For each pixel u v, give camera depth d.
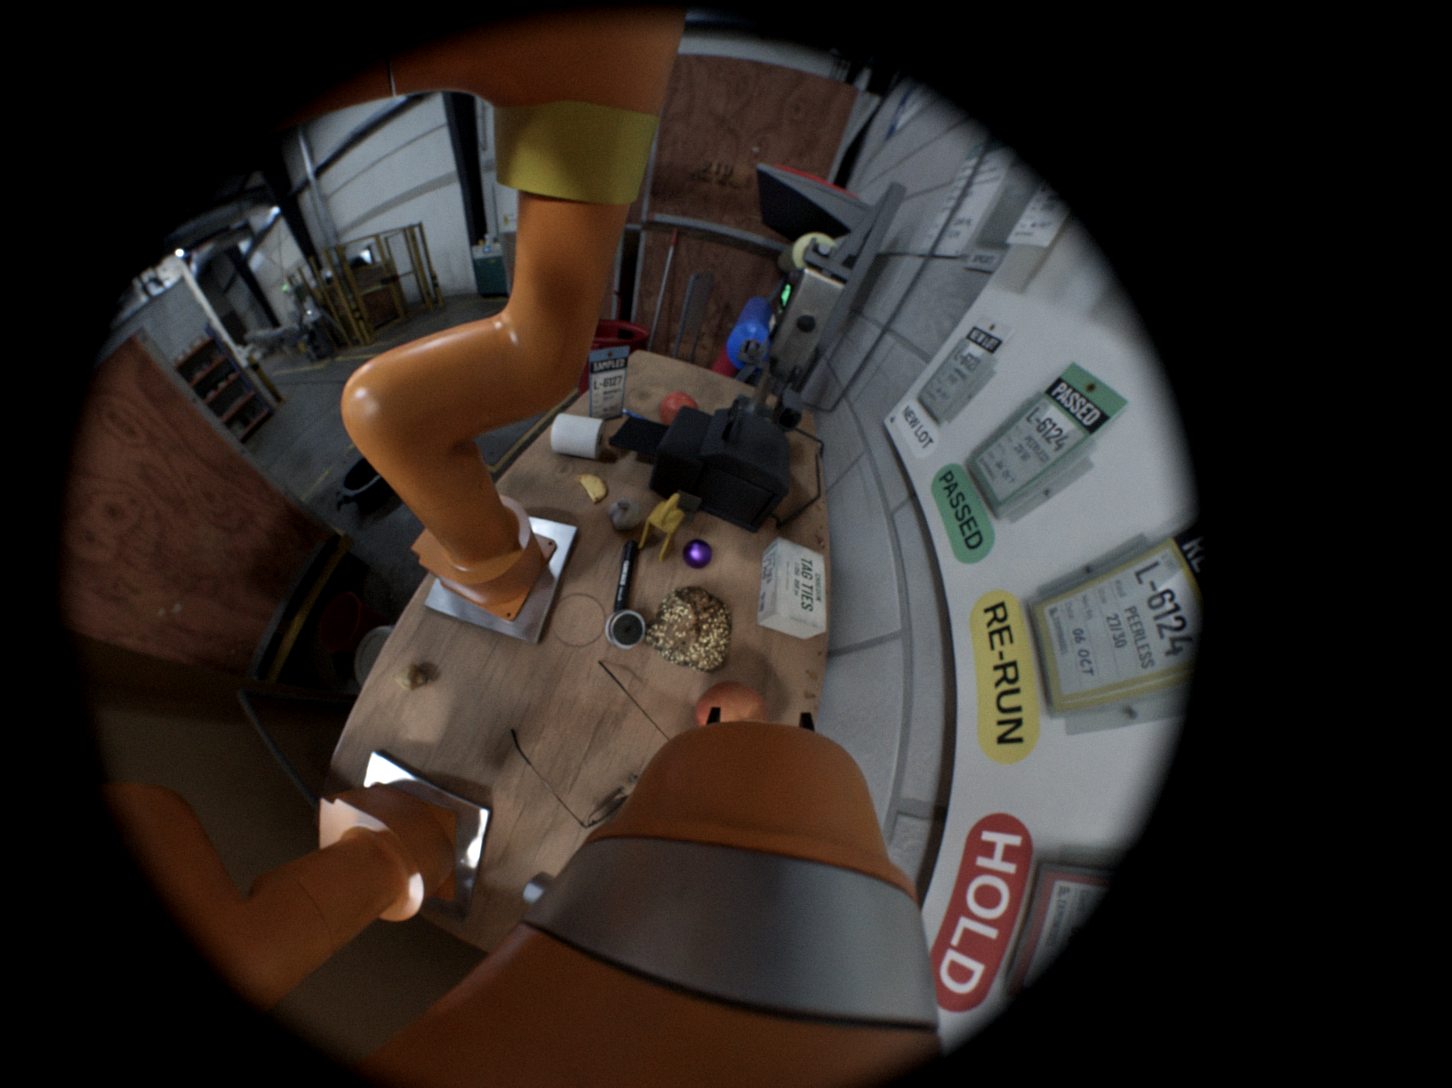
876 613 0.303
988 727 0.097
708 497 0.404
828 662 0.368
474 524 0.221
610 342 1.311
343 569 1.223
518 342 0.122
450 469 0.168
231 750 0.204
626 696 0.311
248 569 0.578
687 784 0.055
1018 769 0.058
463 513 0.203
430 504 0.176
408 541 1.354
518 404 0.152
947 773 0.119
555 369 0.138
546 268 0.078
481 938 0.147
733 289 1.366
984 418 0.142
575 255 0.071
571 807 0.248
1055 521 0.071
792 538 0.444
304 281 1.543
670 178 0.758
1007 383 0.102
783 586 0.341
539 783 0.256
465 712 0.280
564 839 0.229
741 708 0.247
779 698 0.323
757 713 0.244
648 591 0.373
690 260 1.272
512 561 0.277
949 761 0.123
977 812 0.071
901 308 0.285
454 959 0.172
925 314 0.222
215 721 0.207
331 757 0.488
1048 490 0.075
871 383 0.412
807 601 0.335
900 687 0.219
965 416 0.170
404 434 0.123
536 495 0.426
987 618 0.130
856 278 0.360
